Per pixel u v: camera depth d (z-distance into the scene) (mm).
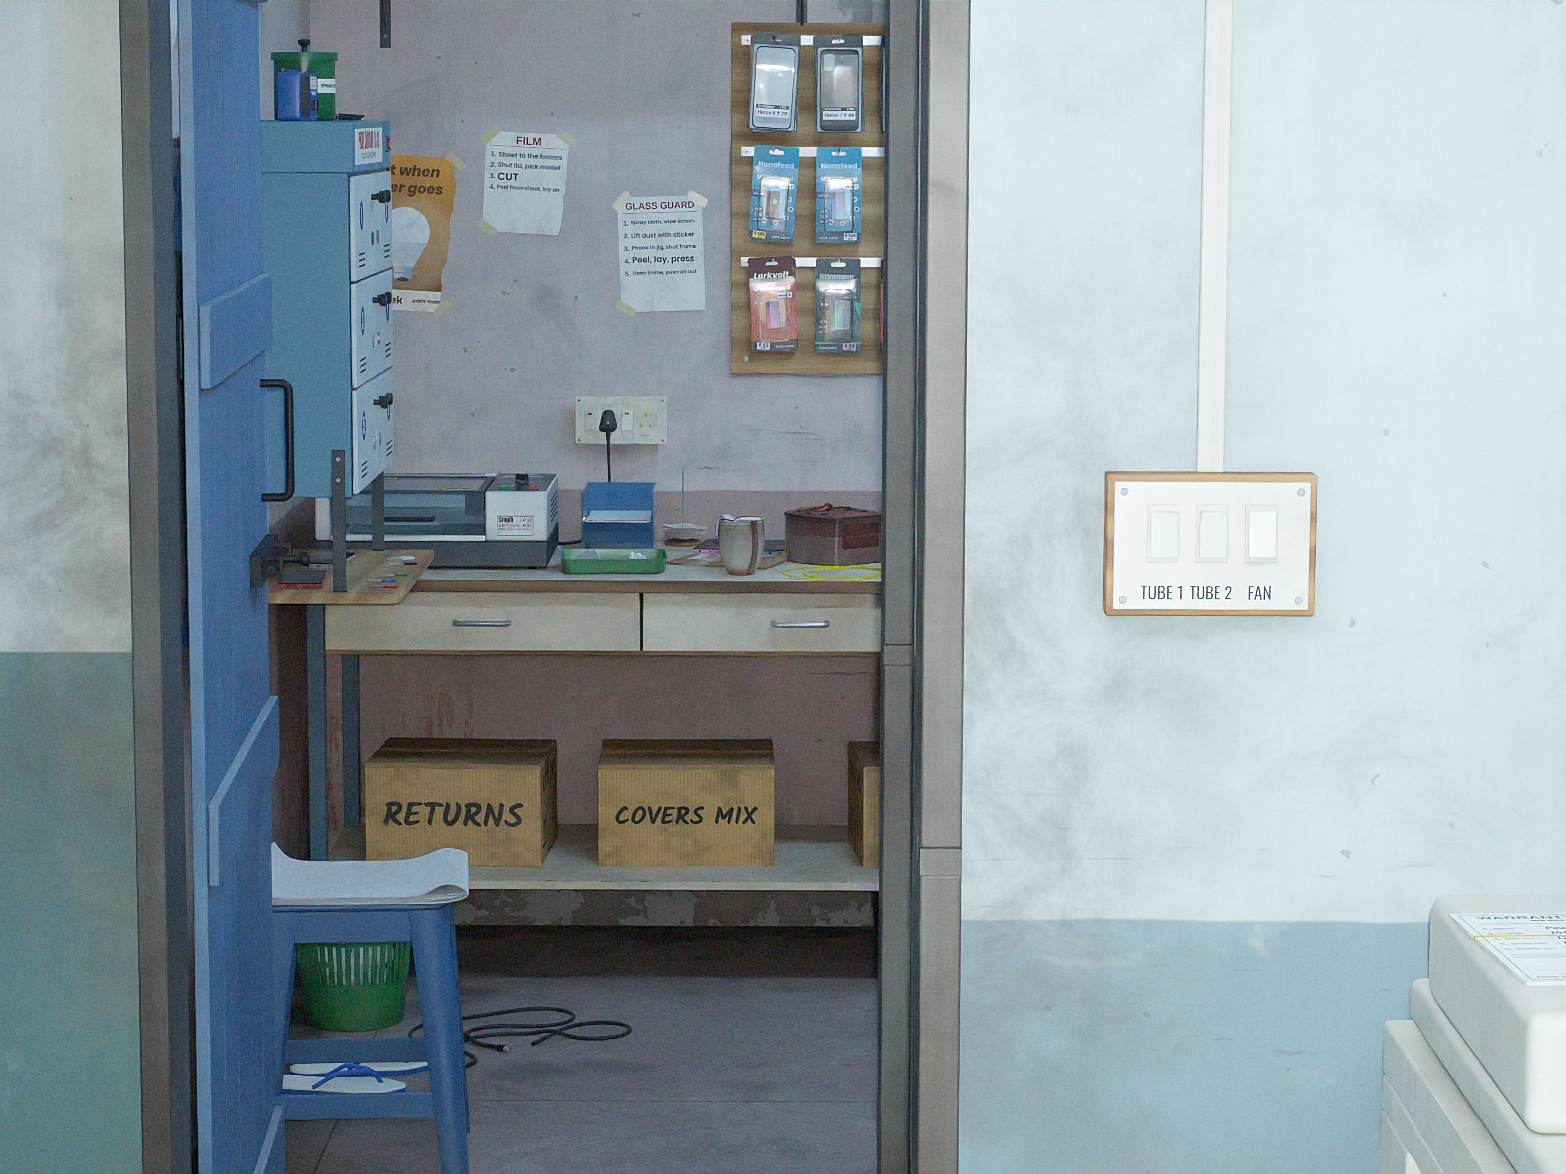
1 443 4068
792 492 7221
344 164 5912
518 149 7131
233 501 4595
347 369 5957
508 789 6847
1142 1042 2997
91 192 4031
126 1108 4170
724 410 7199
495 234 7154
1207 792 2969
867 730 7284
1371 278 2913
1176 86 2893
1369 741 2963
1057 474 2935
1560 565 2944
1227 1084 3002
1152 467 2934
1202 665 2955
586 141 7129
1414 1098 2756
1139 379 2924
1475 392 2925
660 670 7269
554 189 7139
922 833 2971
